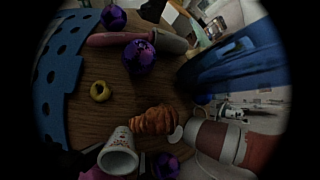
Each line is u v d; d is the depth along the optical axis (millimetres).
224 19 1341
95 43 62
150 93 120
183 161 135
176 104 146
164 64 146
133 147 51
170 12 626
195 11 1509
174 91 148
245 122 257
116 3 474
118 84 94
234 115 205
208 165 106
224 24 1494
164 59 148
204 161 126
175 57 169
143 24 134
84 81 65
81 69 63
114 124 82
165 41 104
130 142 55
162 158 82
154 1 178
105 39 68
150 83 123
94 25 65
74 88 50
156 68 134
